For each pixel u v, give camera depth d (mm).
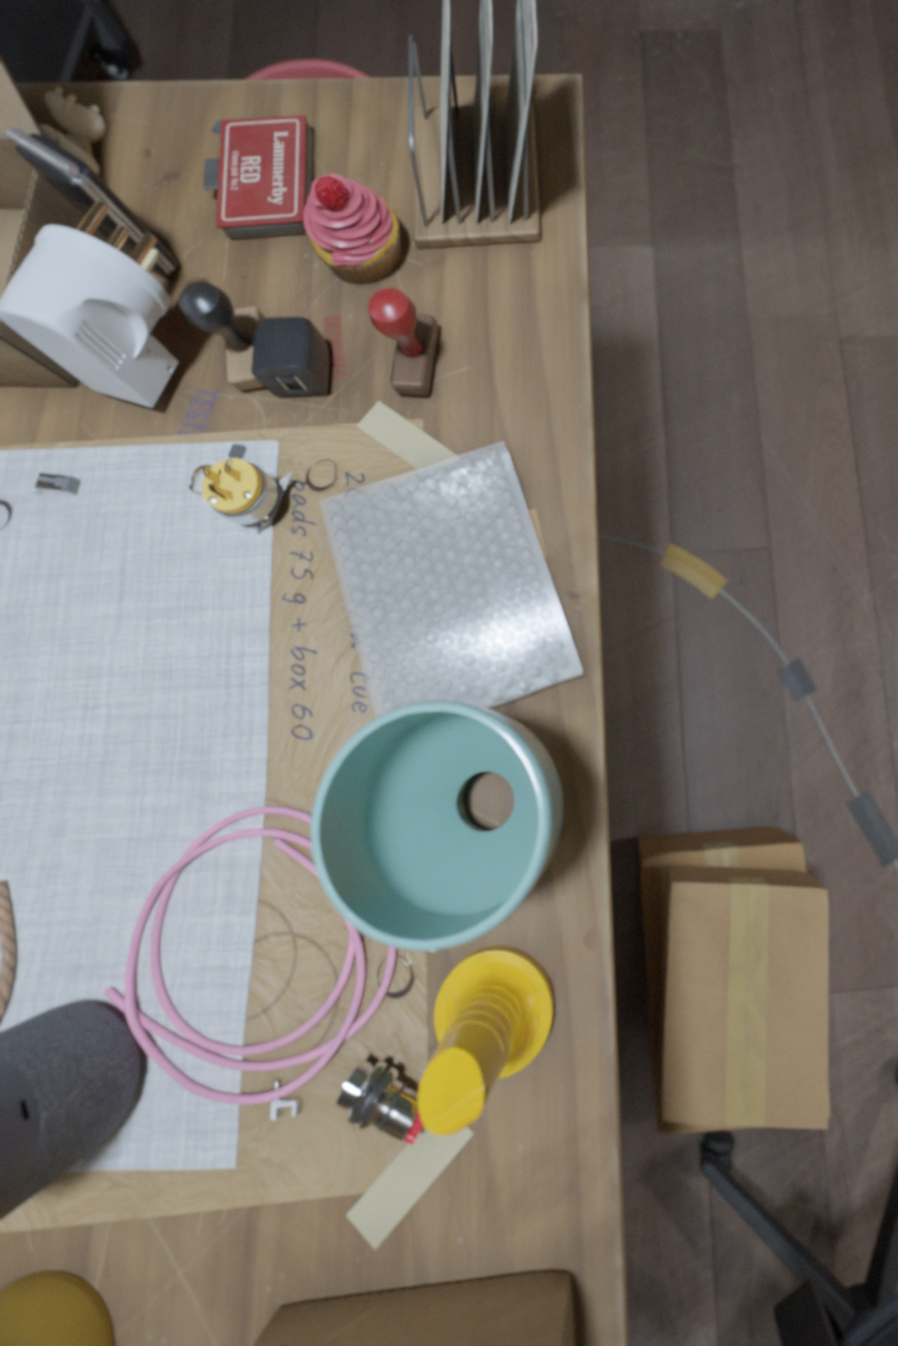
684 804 1278
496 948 424
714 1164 1074
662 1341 1089
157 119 565
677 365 1481
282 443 503
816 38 1703
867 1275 1041
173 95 571
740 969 880
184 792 445
